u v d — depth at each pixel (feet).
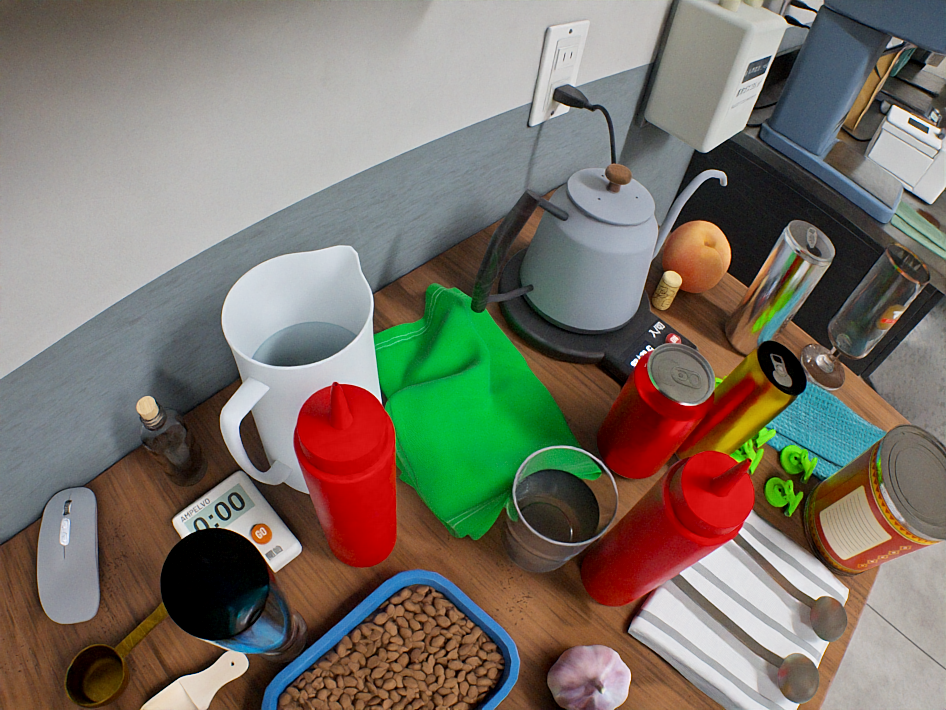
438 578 1.238
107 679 1.004
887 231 2.758
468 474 1.379
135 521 1.276
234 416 0.979
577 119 2.138
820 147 2.921
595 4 1.689
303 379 1.015
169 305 1.247
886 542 1.168
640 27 1.996
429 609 1.203
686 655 1.200
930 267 2.625
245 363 1.003
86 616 1.075
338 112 1.272
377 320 1.791
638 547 1.031
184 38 0.845
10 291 0.862
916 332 4.967
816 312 3.432
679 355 1.324
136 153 0.929
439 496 1.365
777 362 1.291
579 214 1.514
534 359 1.763
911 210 2.921
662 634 1.233
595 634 1.255
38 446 1.122
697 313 1.978
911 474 1.175
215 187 1.144
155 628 1.116
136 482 1.344
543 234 1.639
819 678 1.184
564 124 2.092
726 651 1.216
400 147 1.522
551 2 1.532
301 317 1.315
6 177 0.740
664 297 1.906
